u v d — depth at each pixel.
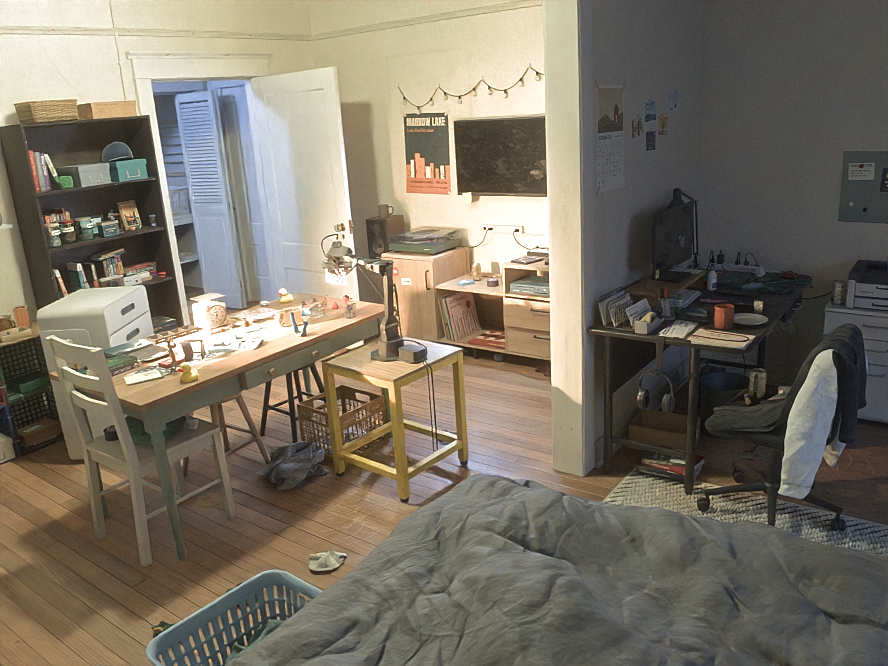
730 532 1.795
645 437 3.621
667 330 3.095
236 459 3.852
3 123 4.027
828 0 3.637
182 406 2.874
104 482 3.681
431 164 5.444
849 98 3.709
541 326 4.646
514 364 4.988
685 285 3.488
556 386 3.383
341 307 3.853
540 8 4.591
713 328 3.109
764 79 3.931
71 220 4.167
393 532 2.024
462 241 5.475
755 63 3.935
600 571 1.760
